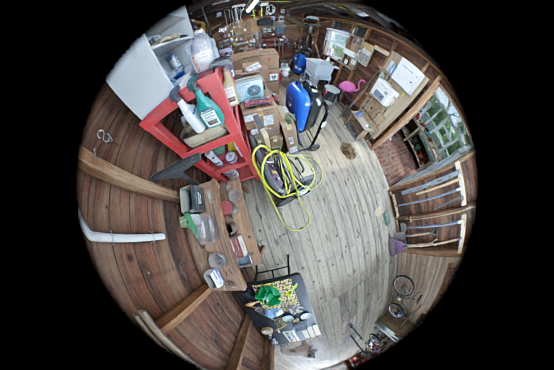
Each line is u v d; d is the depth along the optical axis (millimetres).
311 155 1758
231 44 1320
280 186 791
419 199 878
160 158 488
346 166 1716
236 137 658
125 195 194
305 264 1335
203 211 611
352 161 1742
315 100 909
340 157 1758
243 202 1073
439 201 437
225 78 334
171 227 472
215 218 623
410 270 706
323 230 1462
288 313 566
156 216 380
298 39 1517
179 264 400
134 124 227
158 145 466
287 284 663
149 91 148
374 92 965
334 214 1518
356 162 1739
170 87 206
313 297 1156
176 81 279
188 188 592
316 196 1589
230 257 559
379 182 1644
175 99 227
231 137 641
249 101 801
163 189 422
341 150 1783
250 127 999
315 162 1726
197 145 610
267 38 1426
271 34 1298
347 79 1499
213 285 458
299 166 1136
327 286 1206
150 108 215
